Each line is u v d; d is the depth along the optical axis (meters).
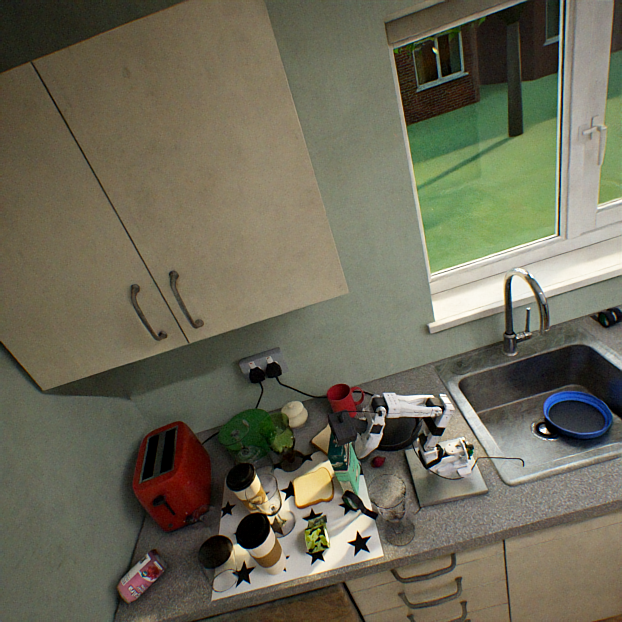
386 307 1.271
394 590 1.034
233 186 0.756
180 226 0.785
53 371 0.926
